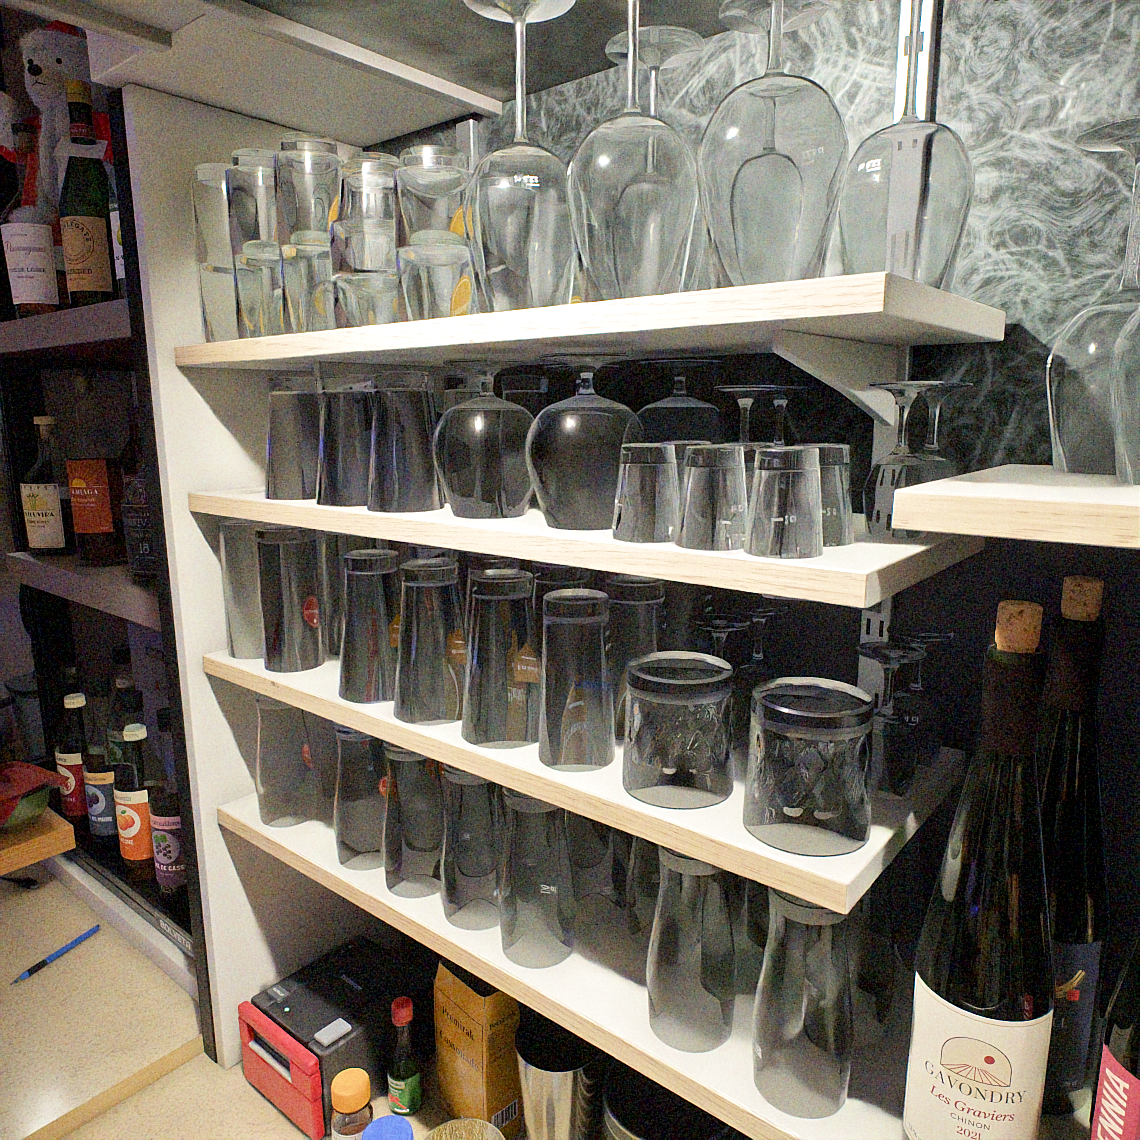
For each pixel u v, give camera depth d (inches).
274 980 42.81
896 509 17.28
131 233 34.27
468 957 28.69
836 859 20.32
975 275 24.91
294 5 26.63
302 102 35.03
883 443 26.93
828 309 17.54
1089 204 22.89
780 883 20.39
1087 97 22.56
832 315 17.52
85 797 56.83
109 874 51.88
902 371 26.23
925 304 18.66
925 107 24.71
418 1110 38.88
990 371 25.05
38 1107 37.82
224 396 37.13
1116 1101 17.10
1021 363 24.50
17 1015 43.59
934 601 27.09
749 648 31.65
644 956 28.28
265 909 41.89
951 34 24.36
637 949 28.65
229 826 38.56
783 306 18.15
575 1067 35.82
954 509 16.57
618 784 24.45
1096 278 23.04
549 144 33.96
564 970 27.60
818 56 26.81
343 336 27.87
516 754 26.61
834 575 18.34
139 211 33.74
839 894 19.43
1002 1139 18.74
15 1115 37.40
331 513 29.82
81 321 42.75
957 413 25.80
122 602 44.79
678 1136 31.71
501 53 30.33
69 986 45.77
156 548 37.17
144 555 44.20
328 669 35.45
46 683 58.77
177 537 36.25
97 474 49.30
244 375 37.73
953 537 22.68
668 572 21.09
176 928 46.50
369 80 32.74
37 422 53.66
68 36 49.40
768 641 31.10
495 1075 35.96
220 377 36.89
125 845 51.18
